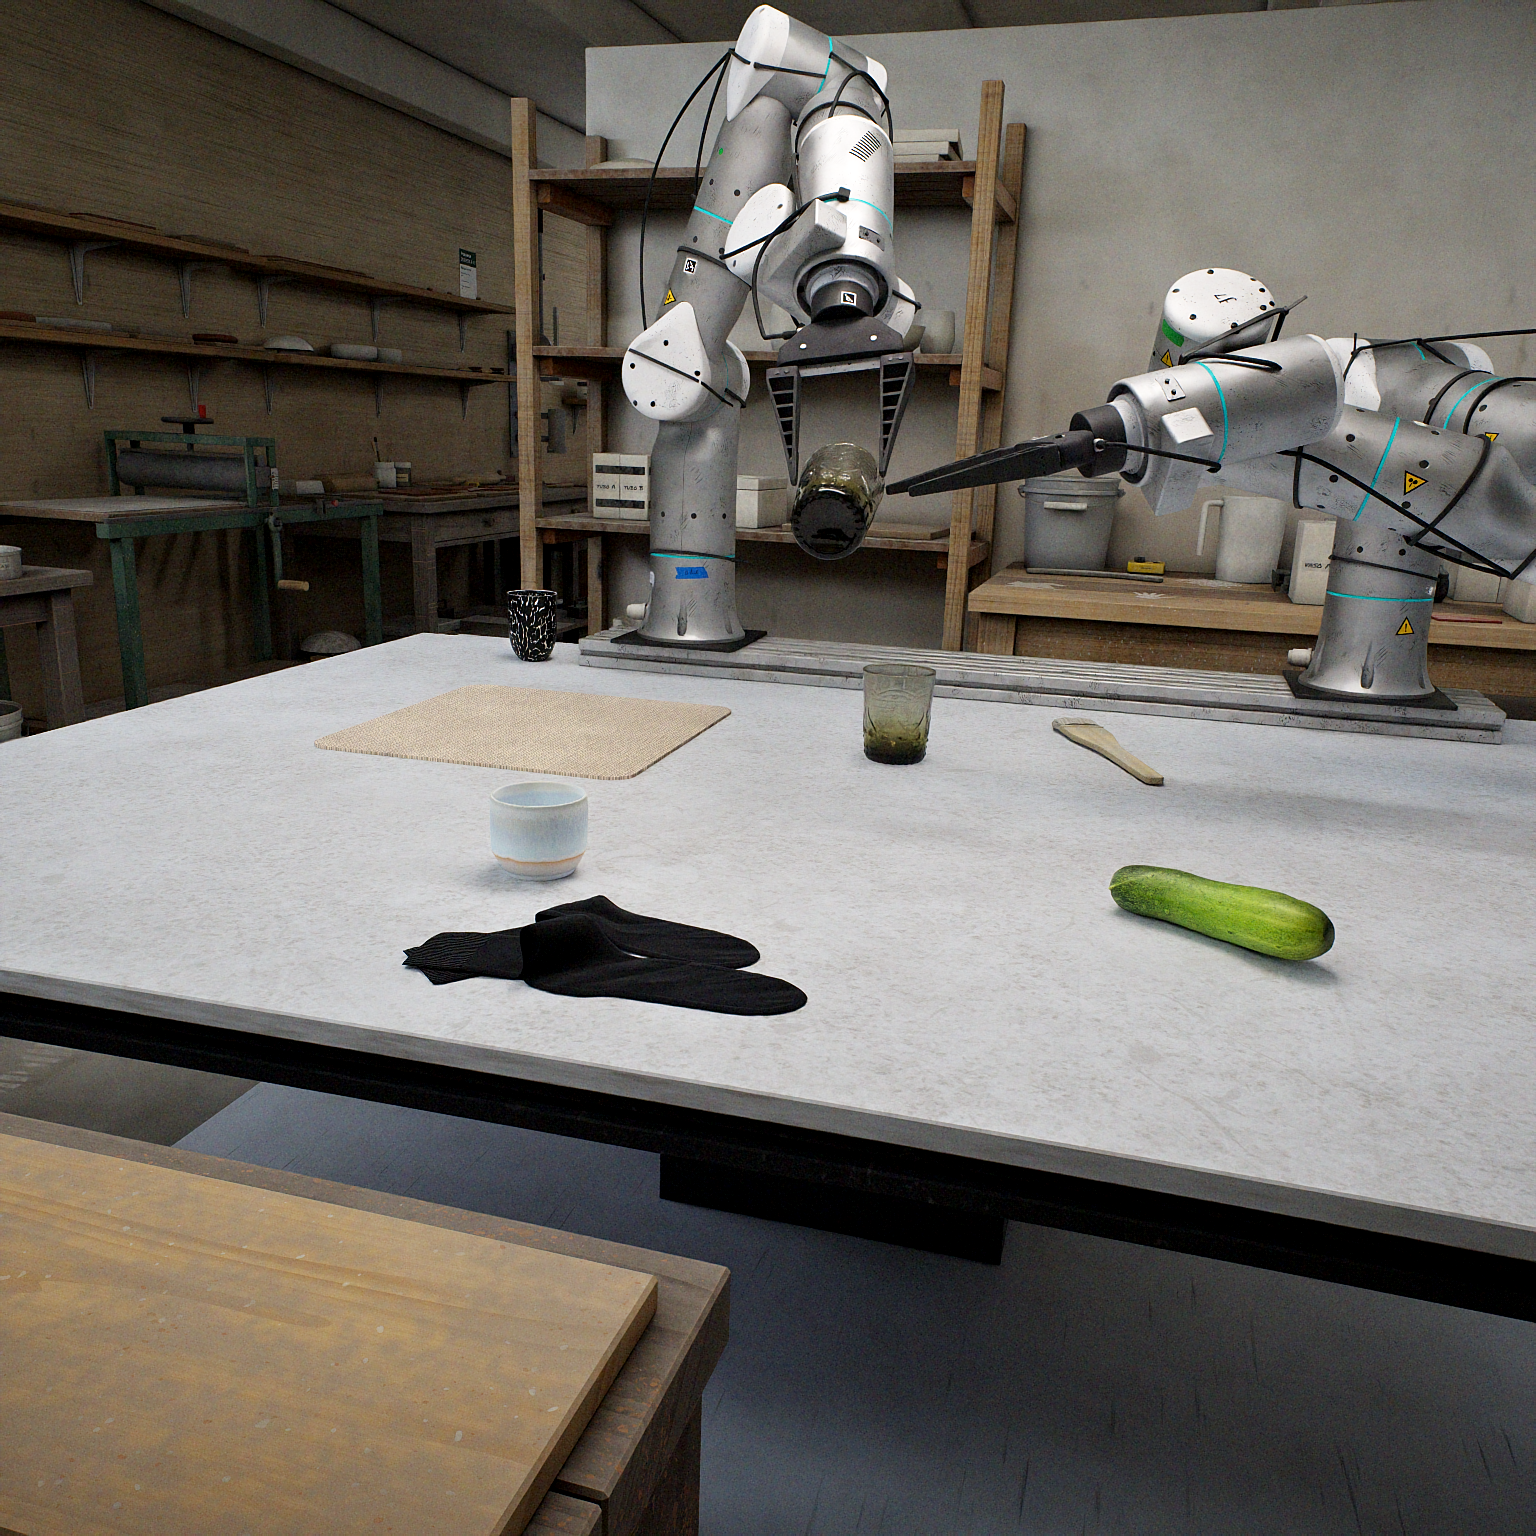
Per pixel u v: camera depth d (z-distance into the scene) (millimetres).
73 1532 433
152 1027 841
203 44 4392
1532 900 1073
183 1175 629
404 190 5534
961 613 2823
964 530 2780
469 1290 553
